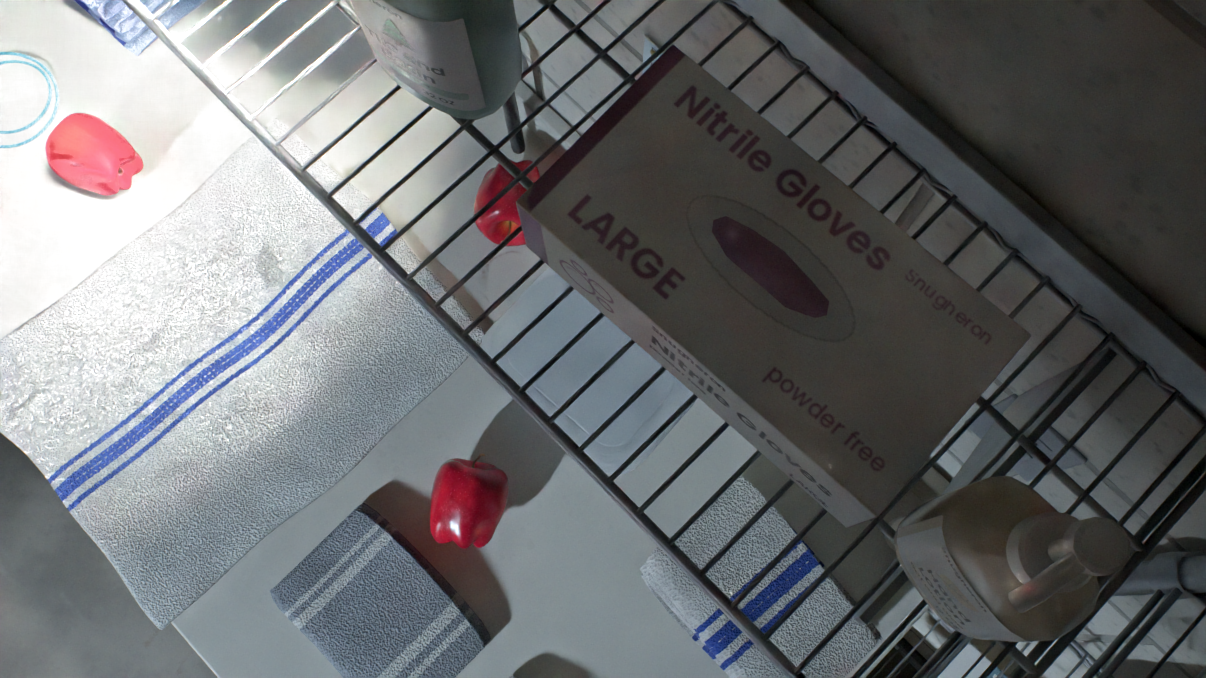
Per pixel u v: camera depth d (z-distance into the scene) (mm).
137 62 1234
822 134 733
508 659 1073
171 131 1213
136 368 1143
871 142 691
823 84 677
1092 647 1100
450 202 1191
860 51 614
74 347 1148
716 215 553
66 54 1237
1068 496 865
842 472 521
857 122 643
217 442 1123
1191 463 679
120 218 1188
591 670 1070
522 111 1181
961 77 568
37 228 1186
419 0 517
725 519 976
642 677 1068
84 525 1101
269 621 1083
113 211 1190
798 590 958
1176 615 874
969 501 480
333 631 1057
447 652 1053
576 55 986
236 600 1088
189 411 1131
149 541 1098
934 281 544
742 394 530
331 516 1108
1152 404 663
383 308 1157
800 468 553
